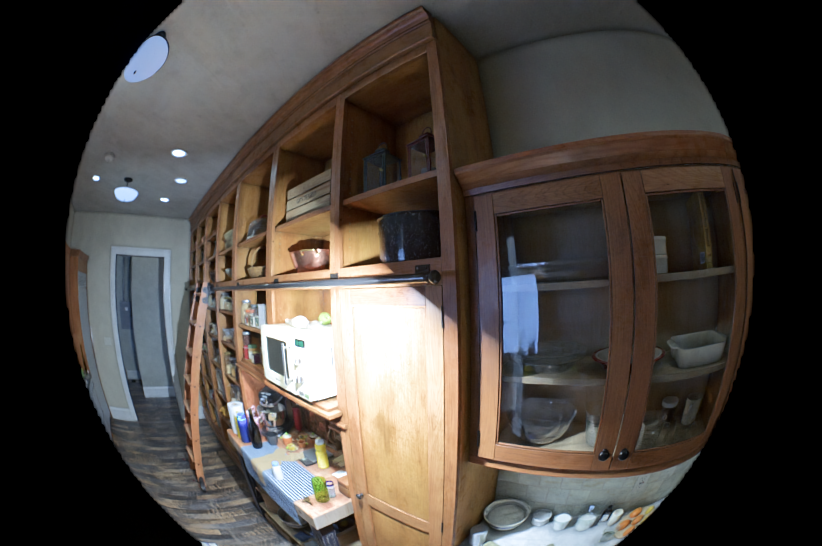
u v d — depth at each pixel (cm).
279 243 157.7
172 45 63.2
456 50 100.6
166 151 159.0
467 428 81.3
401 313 92.7
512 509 89.9
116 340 231.1
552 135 98.1
